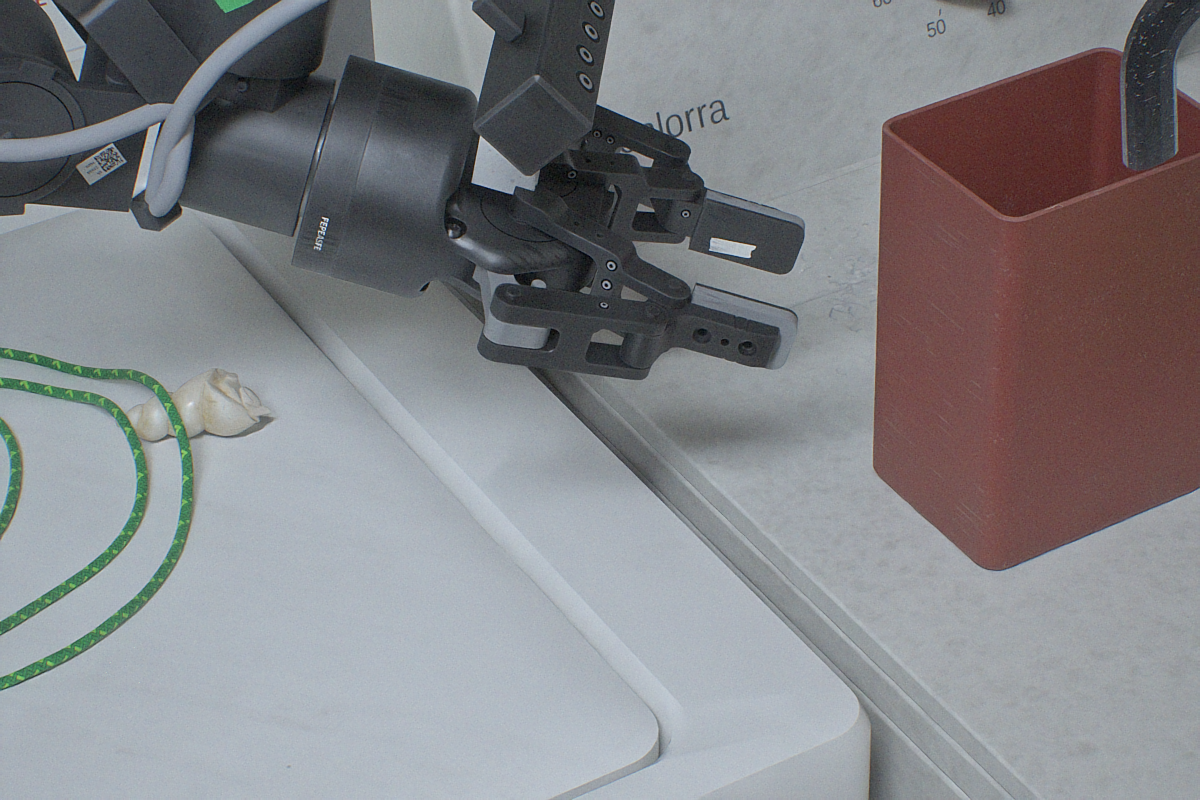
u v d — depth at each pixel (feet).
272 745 3.449
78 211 4.367
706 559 3.703
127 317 4.143
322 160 3.379
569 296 3.363
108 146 3.361
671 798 3.376
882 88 4.380
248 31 3.241
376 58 4.309
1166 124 2.973
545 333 3.357
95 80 3.388
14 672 3.539
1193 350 3.607
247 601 3.654
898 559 3.663
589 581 3.673
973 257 3.423
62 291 4.198
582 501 3.799
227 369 4.039
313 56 3.396
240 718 3.487
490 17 3.273
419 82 3.453
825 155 4.357
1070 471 3.602
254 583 3.681
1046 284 3.417
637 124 3.658
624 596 3.649
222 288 4.196
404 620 3.617
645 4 4.180
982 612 3.581
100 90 3.322
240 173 3.412
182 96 3.291
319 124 3.415
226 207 3.450
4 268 4.248
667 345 3.438
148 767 3.426
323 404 3.972
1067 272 3.425
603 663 3.565
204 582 3.685
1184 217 3.480
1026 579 3.627
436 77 4.144
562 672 3.537
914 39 4.390
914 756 3.557
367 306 4.156
